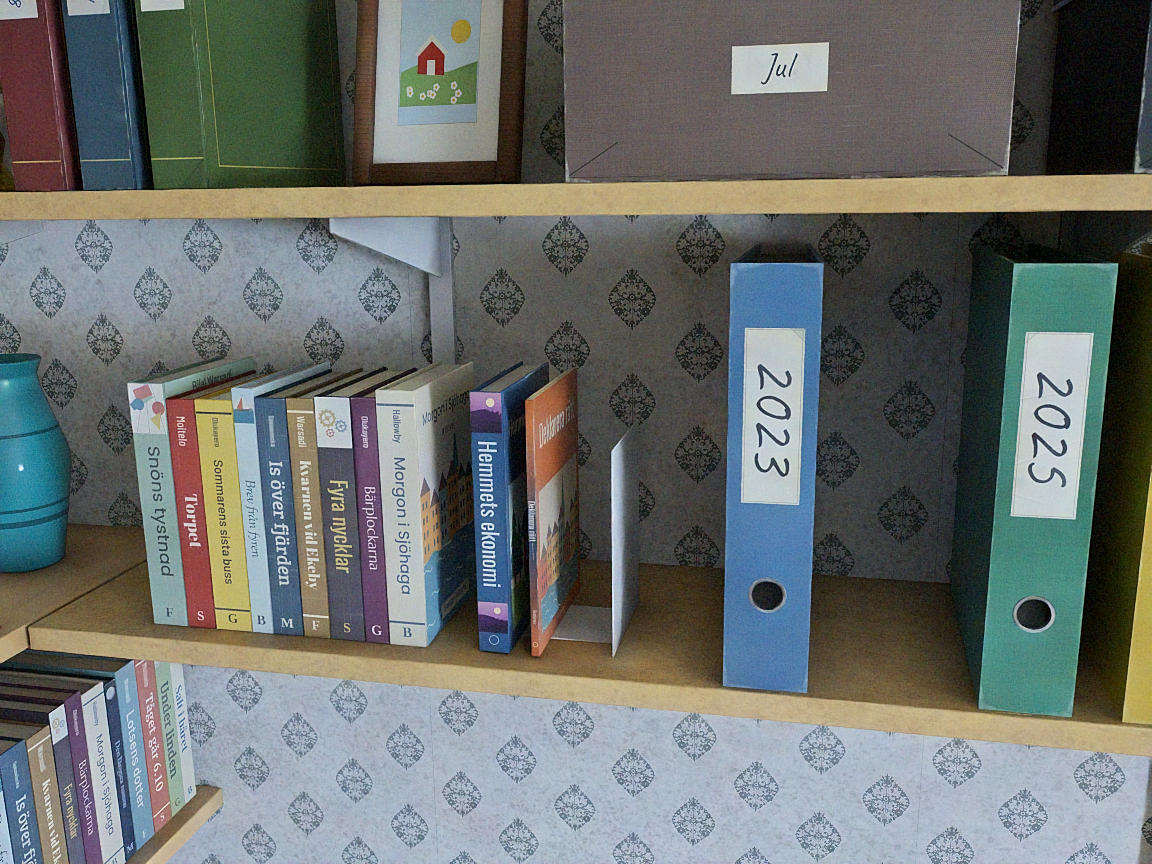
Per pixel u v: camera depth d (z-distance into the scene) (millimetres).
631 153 722
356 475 842
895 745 1049
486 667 826
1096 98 734
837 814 1080
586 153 729
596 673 813
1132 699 724
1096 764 1008
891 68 673
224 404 855
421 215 753
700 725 1092
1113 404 784
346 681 1177
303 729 1205
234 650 874
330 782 1213
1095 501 825
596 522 1067
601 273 1008
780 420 735
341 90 1024
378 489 841
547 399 834
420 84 855
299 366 957
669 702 796
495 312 1040
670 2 694
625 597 885
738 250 974
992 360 759
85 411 1174
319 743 1204
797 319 717
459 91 843
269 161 880
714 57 696
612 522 816
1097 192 652
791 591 762
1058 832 1031
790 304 716
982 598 755
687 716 1093
